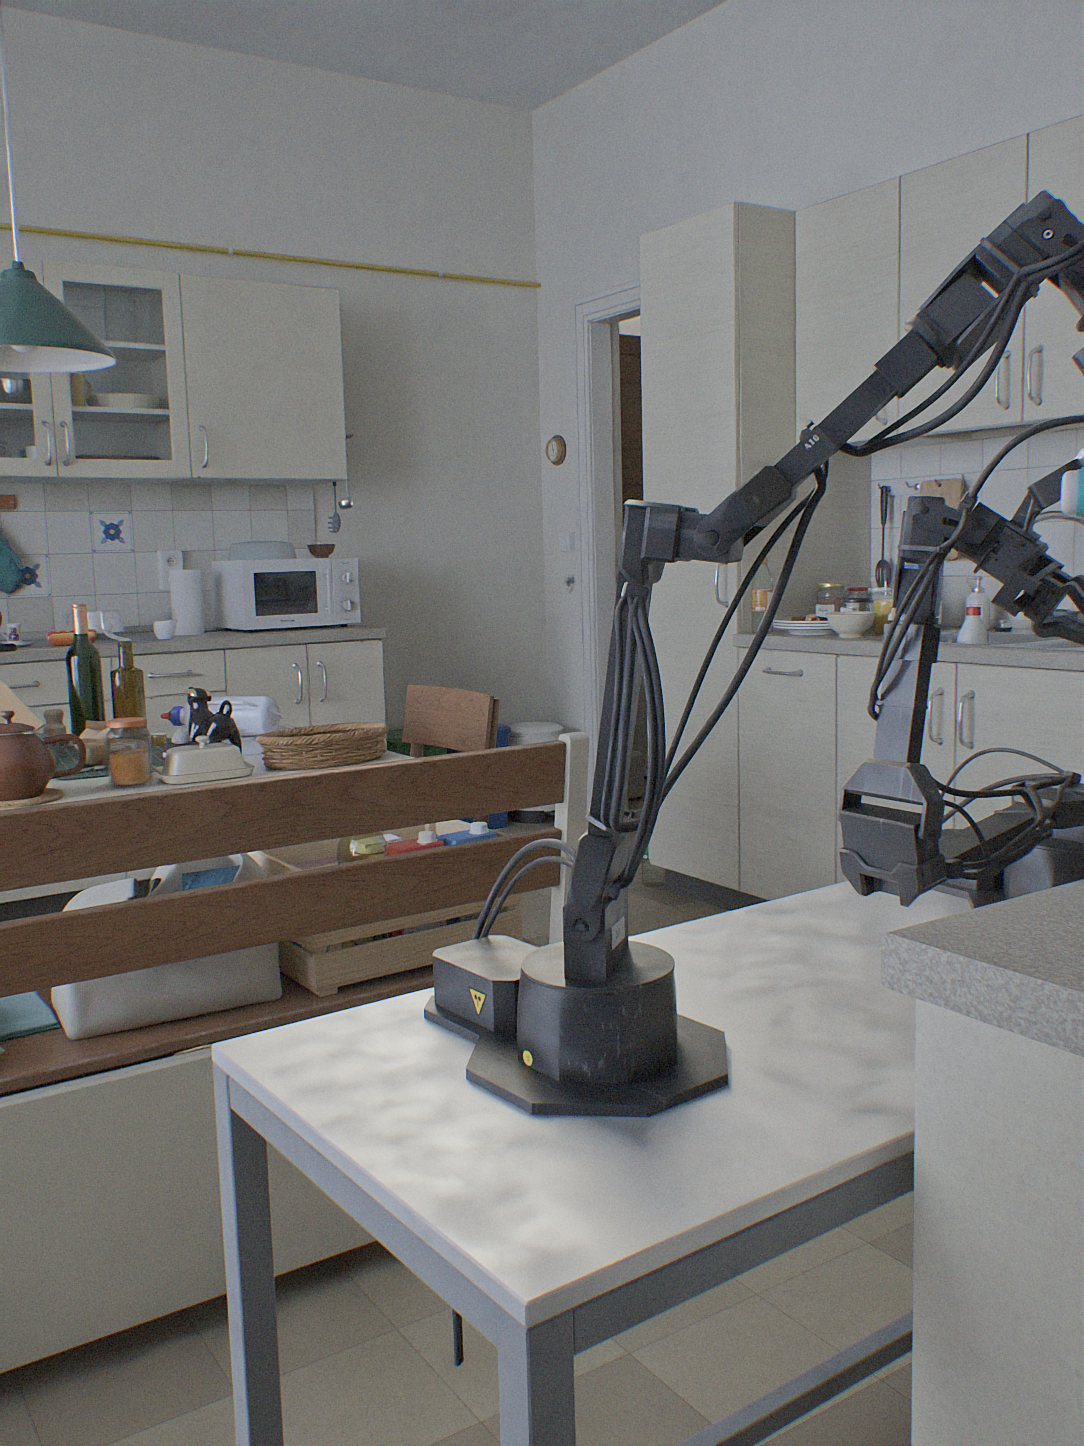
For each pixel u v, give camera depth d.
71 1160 1.746
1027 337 3.127
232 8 4.323
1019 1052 0.768
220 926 1.783
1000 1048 0.780
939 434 3.562
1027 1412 0.788
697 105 4.544
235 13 4.363
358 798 1.862
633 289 4.917
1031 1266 0.775
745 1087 0.955
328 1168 0.895
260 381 4.518
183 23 4.433
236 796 1.754
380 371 5.138
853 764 3.423
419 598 5.329
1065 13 3.326
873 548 4.034
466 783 1.962
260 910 1.813
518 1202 0.795
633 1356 1.812
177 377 4.355
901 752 1.182
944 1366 0.842
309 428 4.636
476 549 5.461
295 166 4.865
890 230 3.451
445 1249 0.758
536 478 5.597
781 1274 2.006
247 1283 1.074
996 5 3.495
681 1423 1.671
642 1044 0.955
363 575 5.178
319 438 4.661
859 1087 0.949
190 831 1.728
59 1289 1.753
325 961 2.008
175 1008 1.904
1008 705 2.990
